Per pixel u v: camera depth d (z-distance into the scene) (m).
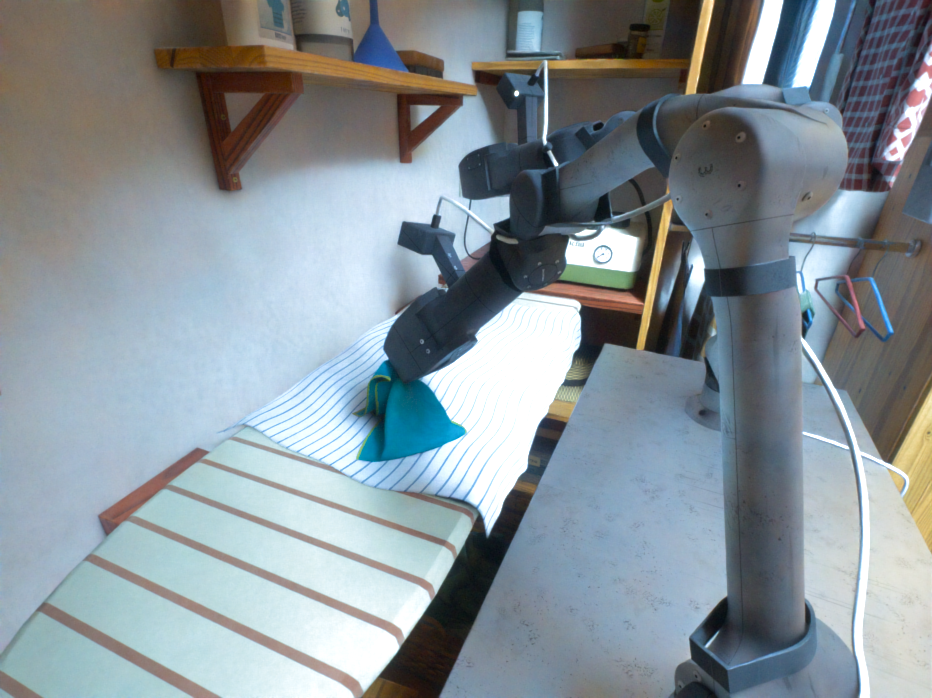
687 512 0.607
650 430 0.766
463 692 0.411
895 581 0.521
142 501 0.580
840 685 0.308
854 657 0.319
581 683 0.419
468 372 0.823
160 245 0.576
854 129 1.141
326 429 0.664
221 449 0.621
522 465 0.665
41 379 0.483
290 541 0.491
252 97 0.663
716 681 0.298
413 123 1.088
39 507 0.502
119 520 0.552
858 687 0.313
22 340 0.462
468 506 0.542
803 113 0.257
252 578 0.451
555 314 1.075
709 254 0.278
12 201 0.436
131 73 0.512
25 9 0.421
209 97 0.584
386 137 0.994
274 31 0.543
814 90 1.338
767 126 0.239
